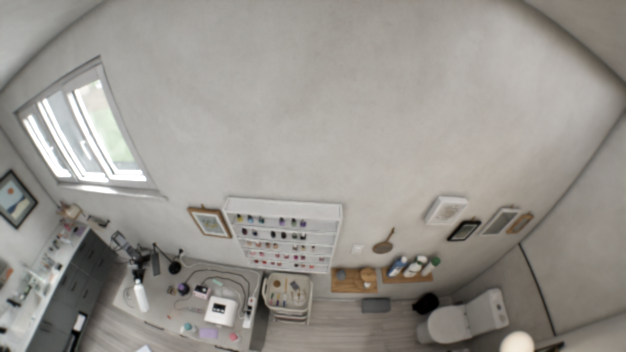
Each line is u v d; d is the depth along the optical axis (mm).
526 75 403
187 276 1492
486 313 1187
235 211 922
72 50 412
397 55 488
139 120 690
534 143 573
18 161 856
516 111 509
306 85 587
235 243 1308
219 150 786
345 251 1260
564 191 712
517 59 381
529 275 953
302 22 453
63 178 1073
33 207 1060
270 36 485
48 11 177
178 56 518
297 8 425
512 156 646
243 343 1151
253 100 632
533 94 438
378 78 547
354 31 458
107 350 1303
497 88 477
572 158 548
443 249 1202
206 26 457
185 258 1615
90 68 527
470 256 1277
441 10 364
